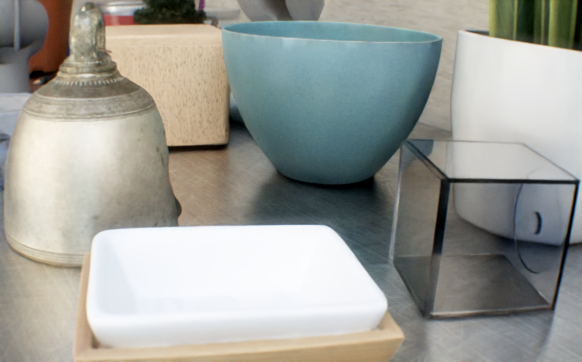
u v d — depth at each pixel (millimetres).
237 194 517
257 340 244
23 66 767
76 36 376
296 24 629
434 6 773
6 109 637
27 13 756
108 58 399
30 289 346
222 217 468
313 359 246
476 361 299
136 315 232
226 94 630
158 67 604
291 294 313
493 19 459
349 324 250
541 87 399
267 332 244
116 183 375
